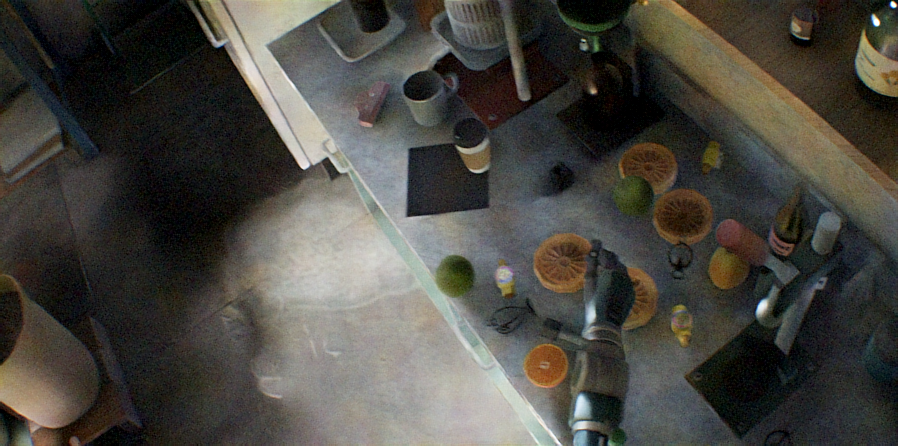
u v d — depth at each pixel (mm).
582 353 1105
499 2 1362
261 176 2758
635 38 1386
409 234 1459
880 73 760
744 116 1330
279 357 2341
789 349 1178
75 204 2891
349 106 1671
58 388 2060
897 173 756
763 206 1344
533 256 1383
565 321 1302
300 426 2201
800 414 1127
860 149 782
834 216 866
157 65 3243
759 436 1124
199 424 2261
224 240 2632
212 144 2901
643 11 1435
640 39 1498
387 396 2206
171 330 2470
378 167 1562
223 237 2640
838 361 1159
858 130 796
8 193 2888
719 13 930
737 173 1393
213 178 2802
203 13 3390
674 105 1506
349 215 2585
